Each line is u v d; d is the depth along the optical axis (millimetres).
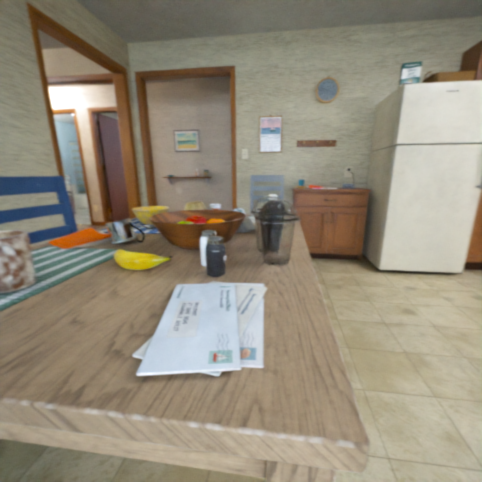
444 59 2697
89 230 872
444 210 2384
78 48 2422
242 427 217
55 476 864
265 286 489
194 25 2713
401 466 889
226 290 448
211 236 532
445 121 2205
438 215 2402
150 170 3460
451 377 1276
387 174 2472
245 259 646
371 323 1741
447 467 885
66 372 278
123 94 3066
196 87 4308
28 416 245
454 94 2147
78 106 4656
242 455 221
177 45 3006
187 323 349
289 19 2613
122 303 427
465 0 2334
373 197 2836
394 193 2405
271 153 3170
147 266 561
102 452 303
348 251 2930
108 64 2775
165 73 3092
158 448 289
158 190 4856
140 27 2746
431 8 2445
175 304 401
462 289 2249
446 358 1408
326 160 3105
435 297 2105
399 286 2313
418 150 2288
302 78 2919
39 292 466
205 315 369
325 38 2792
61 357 301
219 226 668
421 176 2338
